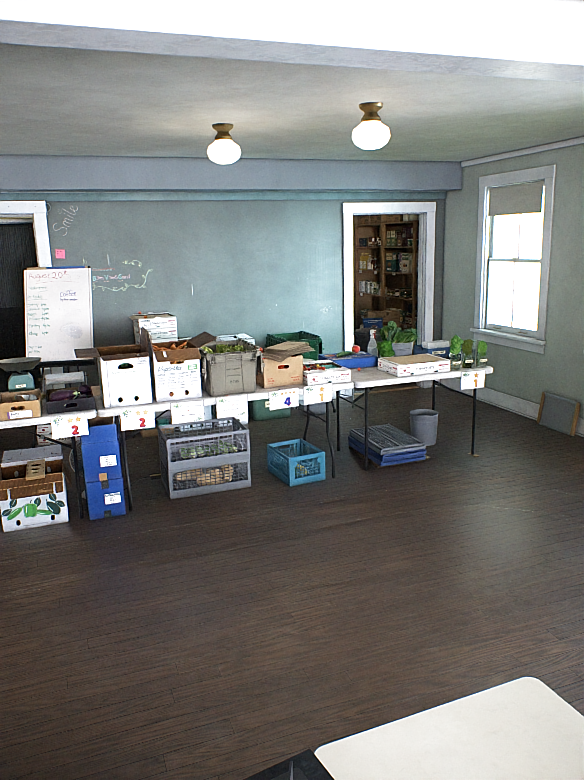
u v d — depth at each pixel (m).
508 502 4.370
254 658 2.811
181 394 4.372
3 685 2.684
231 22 1.707
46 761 2.280
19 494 4.077
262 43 1.773
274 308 6.903
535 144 5.791
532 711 1.440
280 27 1.752
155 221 6.302
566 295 5.758
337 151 5.873
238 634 2.986
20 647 2.936
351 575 3.481
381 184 6.695
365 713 2.466
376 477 4.897
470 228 6.962
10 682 2.701
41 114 3.869
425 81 3.325
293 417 6.626
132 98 3.517
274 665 2.760
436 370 5.032
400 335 5.314
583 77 2.269
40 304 5.961
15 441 6.078
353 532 3.990
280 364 4.650
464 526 4.028
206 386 4.543
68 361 5.863
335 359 5.213
